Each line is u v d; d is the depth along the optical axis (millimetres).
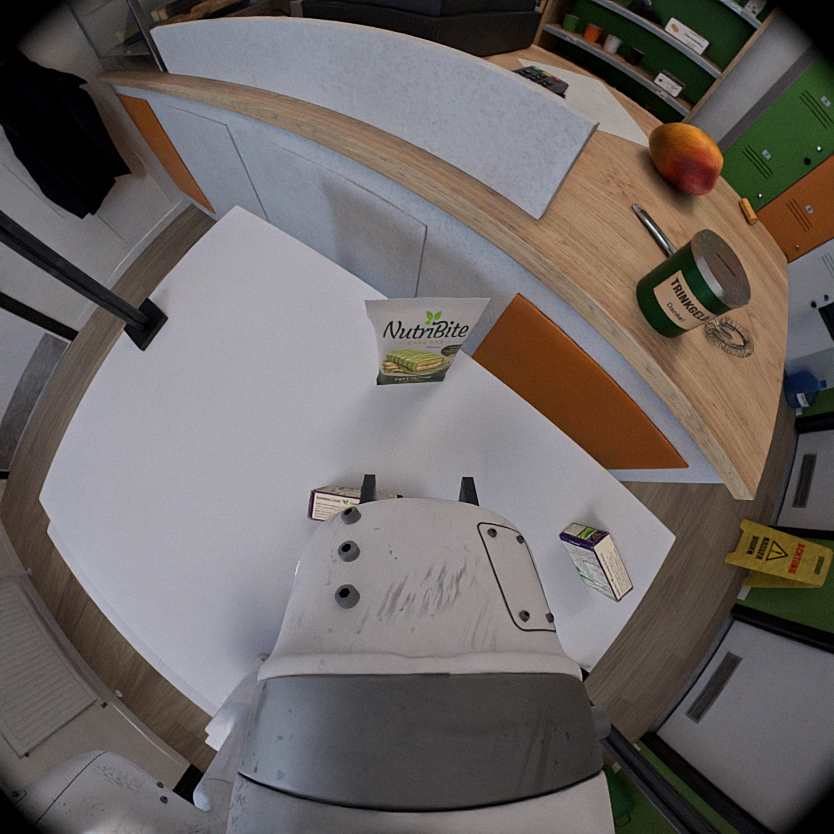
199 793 120
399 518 83
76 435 324
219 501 336
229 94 318
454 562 71
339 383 364
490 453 367
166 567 318
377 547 75
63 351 1084
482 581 68
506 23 298
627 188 337
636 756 160
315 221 623
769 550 1014
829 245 535
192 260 370
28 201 476
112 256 1059
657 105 931
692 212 350
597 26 659
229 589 323
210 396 350
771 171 574
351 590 63
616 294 305
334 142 329
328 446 355
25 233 120
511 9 275
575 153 207
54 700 526
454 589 65
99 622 955
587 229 315
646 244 323
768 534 1068
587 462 375
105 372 340
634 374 378
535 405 668
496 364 646
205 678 301
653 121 394
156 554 319
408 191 385
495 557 75
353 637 55
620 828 615
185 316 360
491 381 378
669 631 1165
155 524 324
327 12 274
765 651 851
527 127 213
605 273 308
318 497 278
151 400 343
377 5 249
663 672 1133
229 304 366
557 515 364
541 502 365
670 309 267
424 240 460
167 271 1203
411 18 255
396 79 230
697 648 1161
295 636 59
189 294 364
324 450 354
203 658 305
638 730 1076
